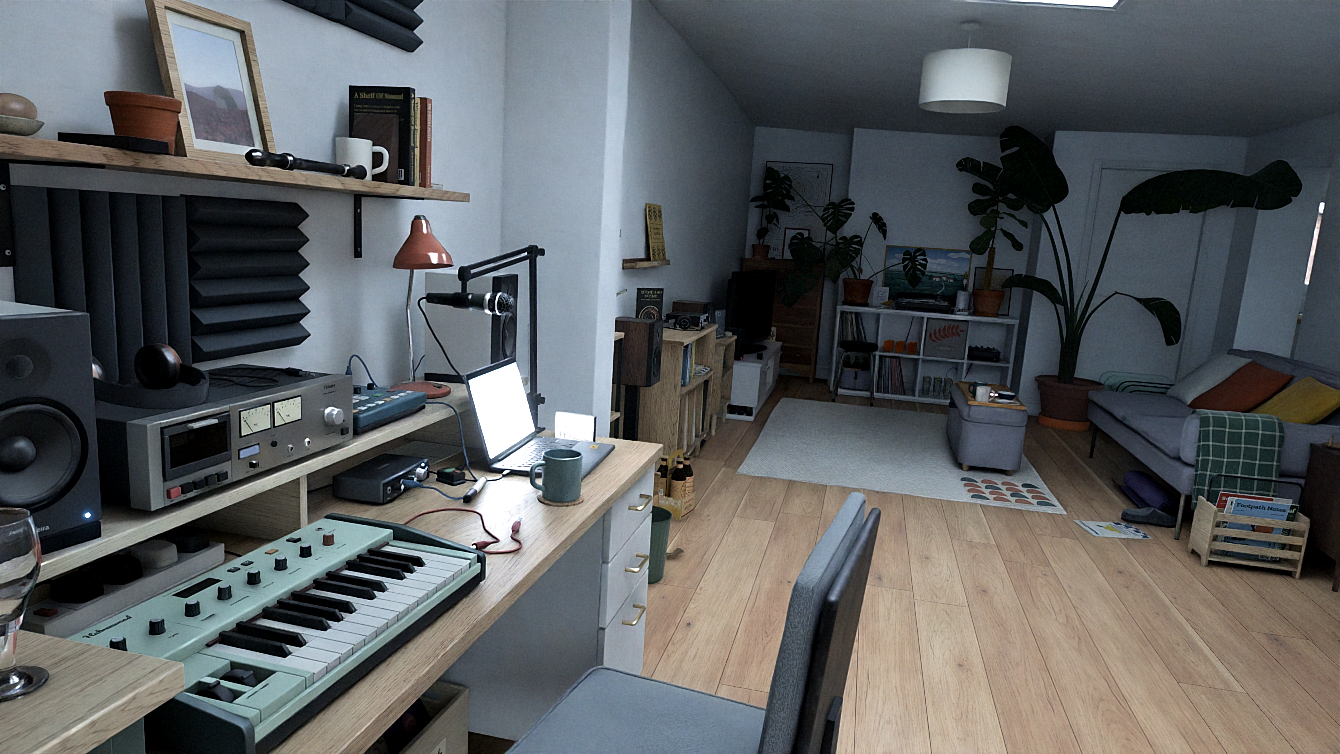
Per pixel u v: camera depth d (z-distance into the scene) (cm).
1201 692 260.0
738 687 245.8
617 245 284.9
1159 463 421.1
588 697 151.4
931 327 704.0
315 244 184.2
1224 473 381.1
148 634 95.5
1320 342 499.7
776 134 783.5
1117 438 492.1
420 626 113.3
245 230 160.1
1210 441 382.6
